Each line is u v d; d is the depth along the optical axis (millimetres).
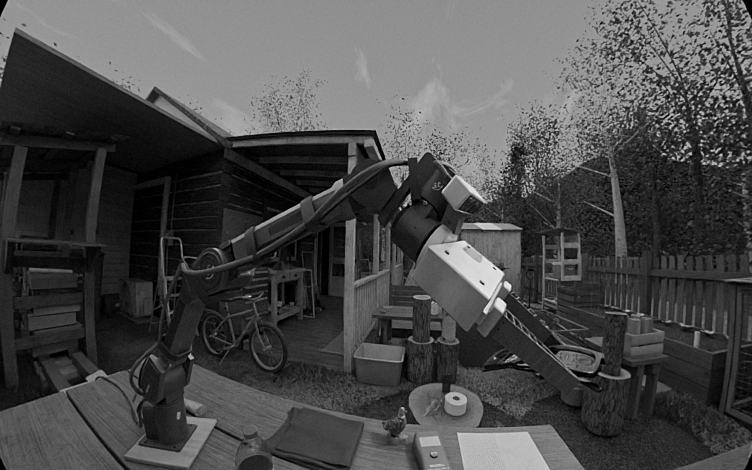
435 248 224
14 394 680
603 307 2830
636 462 767
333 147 2868
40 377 883
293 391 1855
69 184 1688
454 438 426
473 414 1123
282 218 306
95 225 1490
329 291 6775
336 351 2829
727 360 763
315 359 2555
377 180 286
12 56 648
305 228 307
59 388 805
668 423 906
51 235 1911
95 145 1473
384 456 386
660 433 867
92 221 1460
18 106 1048
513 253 6760
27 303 901
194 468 284
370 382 2090
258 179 3684
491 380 2039
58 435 210
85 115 1556
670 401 1007
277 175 4168
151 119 1945
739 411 657
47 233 1927
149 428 298
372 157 2682
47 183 1896
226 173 3050
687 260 1594
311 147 2937
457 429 454
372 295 3535
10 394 647
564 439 1138
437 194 283
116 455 242
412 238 279
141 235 3274
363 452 396
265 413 483
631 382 1150
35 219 1755
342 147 2837
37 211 1779
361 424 468
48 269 1208
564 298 3452
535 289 5620
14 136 790
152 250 3154
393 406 1776
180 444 311
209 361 2110
